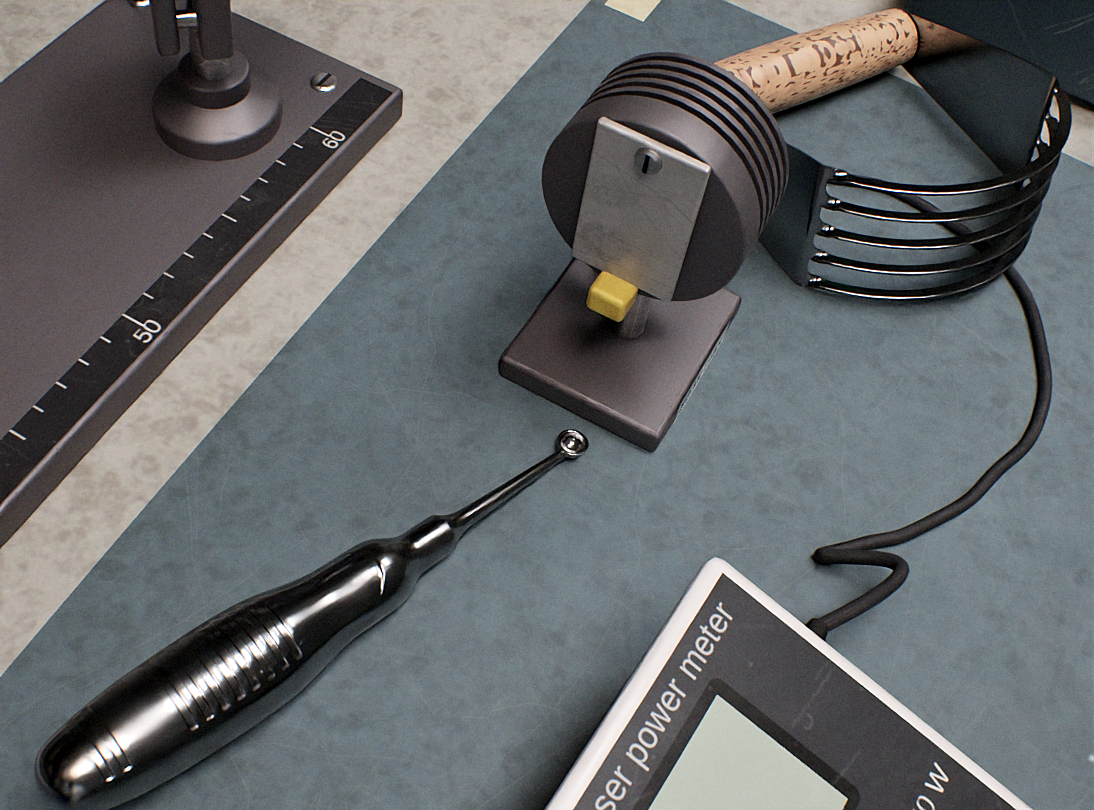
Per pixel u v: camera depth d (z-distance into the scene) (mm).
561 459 387
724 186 328
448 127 469
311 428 386
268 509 368
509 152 465
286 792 322
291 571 358
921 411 419
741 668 288
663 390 399
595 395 395
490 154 463
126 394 376
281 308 412
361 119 446
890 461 406
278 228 418
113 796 294
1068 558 393
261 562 358
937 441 413
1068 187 494
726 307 422
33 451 353
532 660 351
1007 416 423
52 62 445
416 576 349
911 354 433
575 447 392
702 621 290
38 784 292
